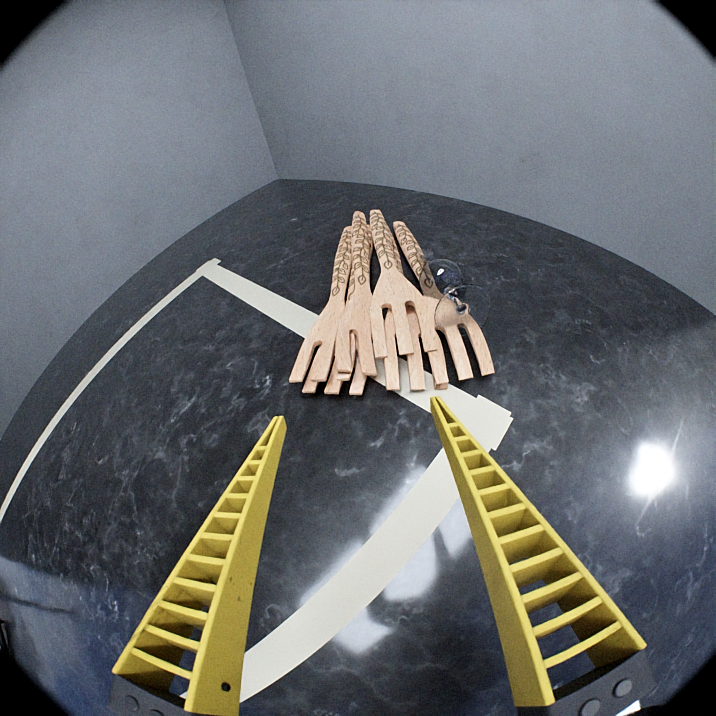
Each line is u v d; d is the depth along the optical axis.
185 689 0.094
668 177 0.192
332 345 0.280
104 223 0.558
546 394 0.224
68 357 0.436
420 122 0.451
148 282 0.520
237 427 0.260
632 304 0.260
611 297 0.274
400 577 0.162
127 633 0.124
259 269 0.428
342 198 0.552
